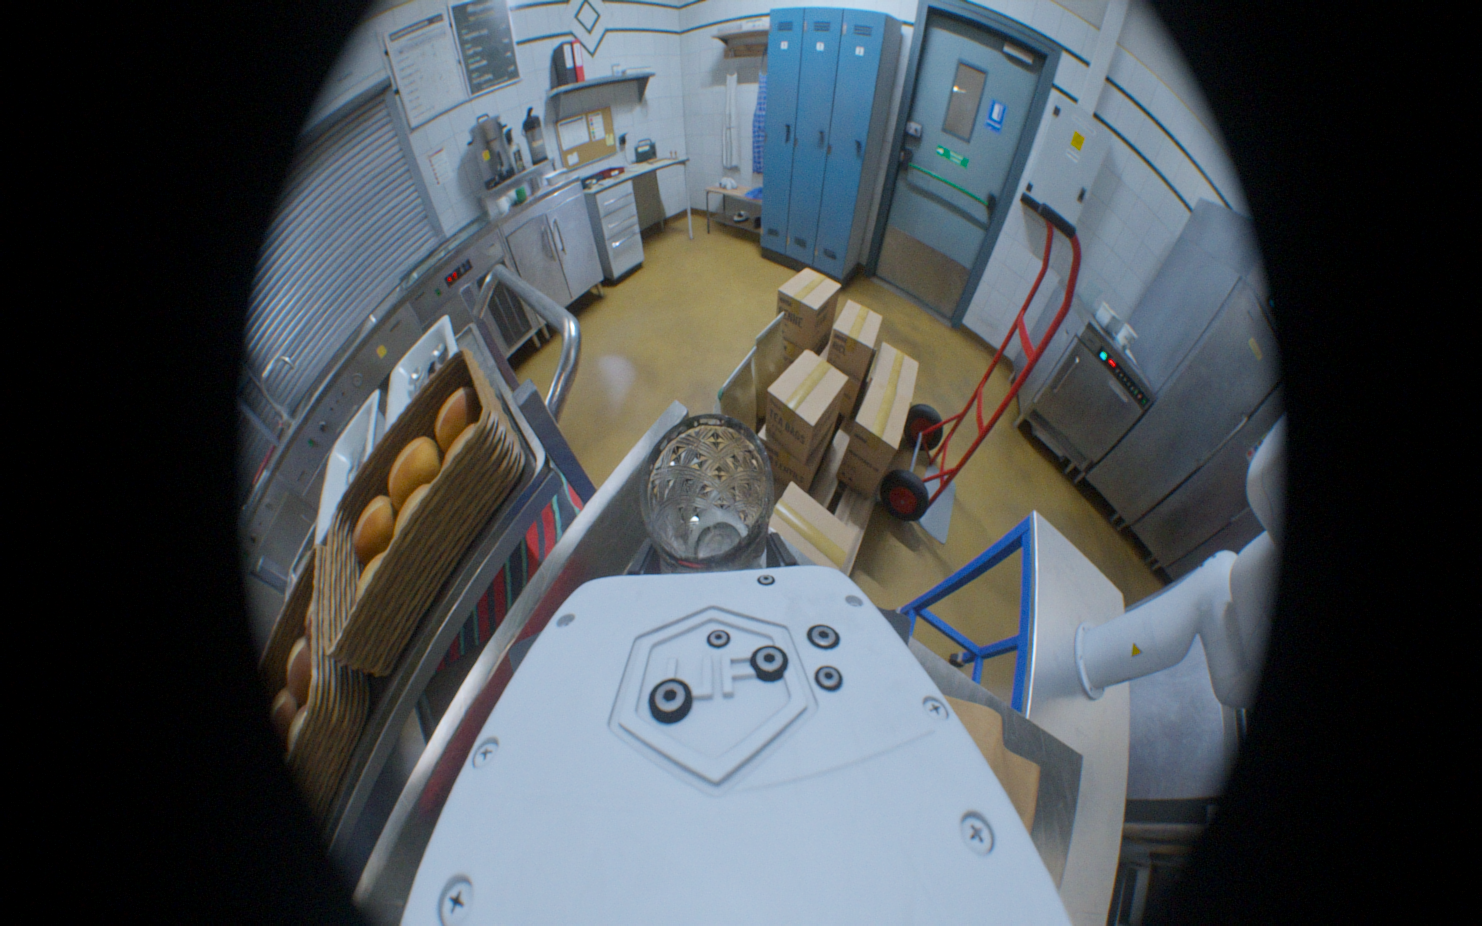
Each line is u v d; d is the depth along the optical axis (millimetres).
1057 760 154
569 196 1473
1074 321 1077
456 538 187
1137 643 174
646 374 1685
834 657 52
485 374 339
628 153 2191
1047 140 885
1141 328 874
